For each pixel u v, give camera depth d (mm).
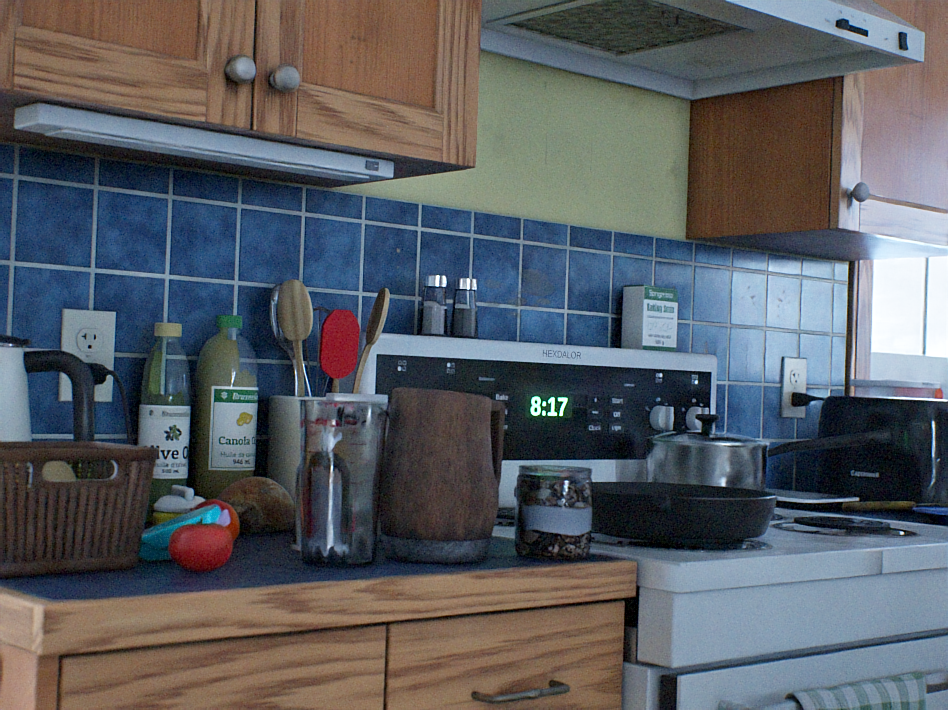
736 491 1909
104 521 1354
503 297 2283
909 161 2487
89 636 1172
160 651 1231
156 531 1429
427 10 1789
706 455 2173
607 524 1746
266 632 1283
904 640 1888
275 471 1900
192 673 1251
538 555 1575
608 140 2448
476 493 1502
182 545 1340
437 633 1430
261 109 1621
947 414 2433
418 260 2172
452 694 1443
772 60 2378
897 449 2449
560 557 1572
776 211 2431
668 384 2414
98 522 1349
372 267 2114
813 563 1716
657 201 2530
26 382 1566
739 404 2669
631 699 1604
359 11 1721
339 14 1702
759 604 1659
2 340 1528
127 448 1362
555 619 1537
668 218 2549
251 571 1391
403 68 1765
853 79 2362
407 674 1406
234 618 1261
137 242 1866
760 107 2466
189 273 1916
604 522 1749
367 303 2108
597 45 2325
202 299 1929
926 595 1885
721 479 2172
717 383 2629
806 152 2391
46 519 1312
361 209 2100
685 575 1566
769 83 2433
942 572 1910
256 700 1294
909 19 2483
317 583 1328
